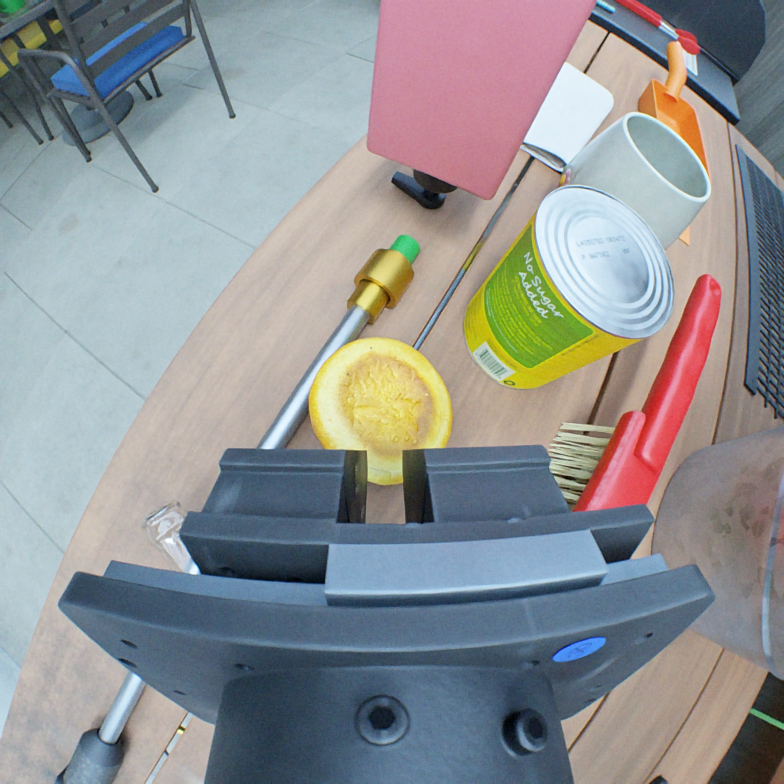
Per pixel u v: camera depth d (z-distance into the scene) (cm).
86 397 98.5
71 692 15.4
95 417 97.8
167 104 124.5
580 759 18.0
